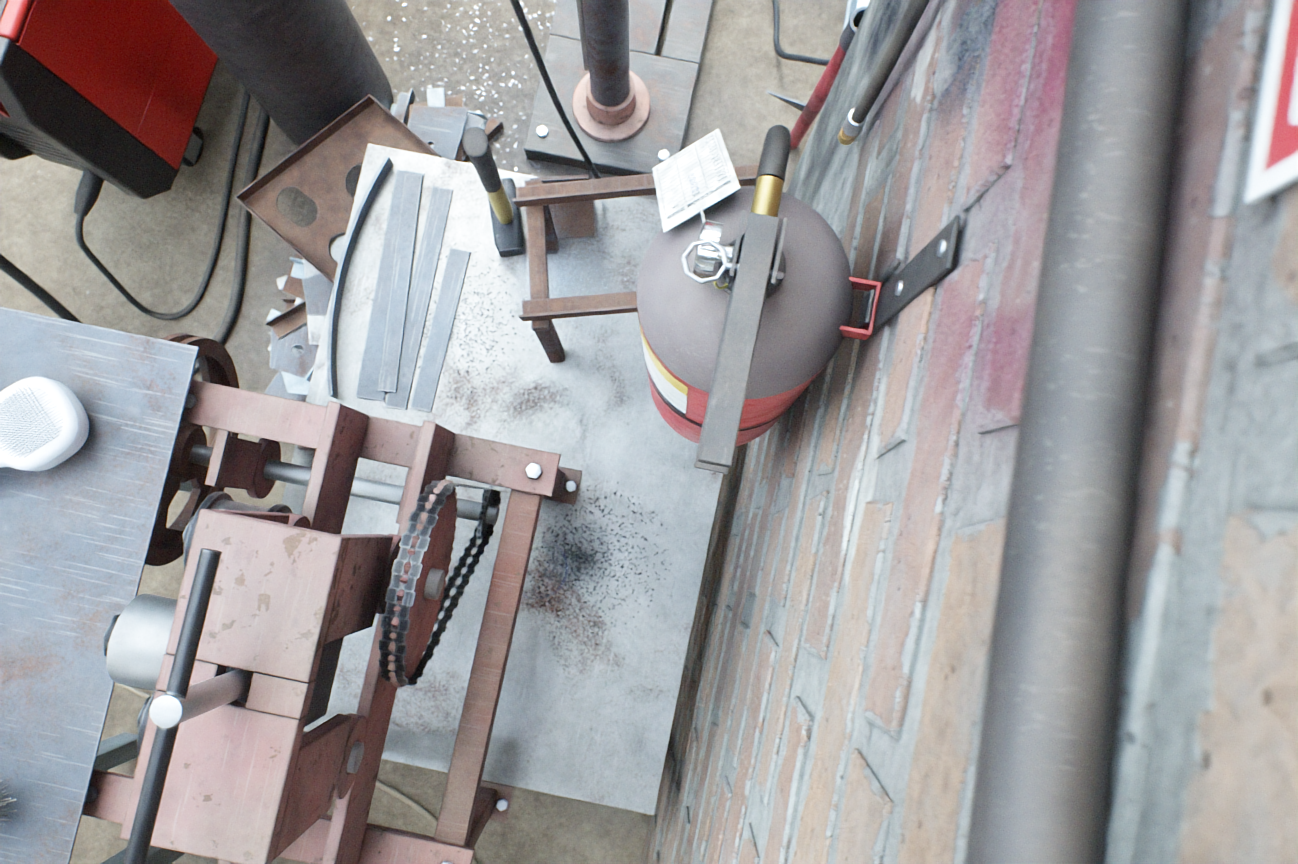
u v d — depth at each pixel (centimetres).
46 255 200.7
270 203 185.4
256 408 115.7
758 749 85.0
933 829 38.8
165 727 67.3
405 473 143.9
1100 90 29.4
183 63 180.2
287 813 80.1
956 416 47.3
